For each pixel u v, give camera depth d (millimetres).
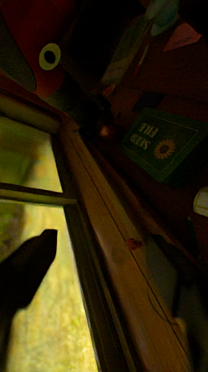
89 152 501
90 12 1144
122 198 343
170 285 60
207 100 330
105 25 1251
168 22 479
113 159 563
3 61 254
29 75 277
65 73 317
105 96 746
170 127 300
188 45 408
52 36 255
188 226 300
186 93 377
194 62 380
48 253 77
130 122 533
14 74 275
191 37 403
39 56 262
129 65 632
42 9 225
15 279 51
